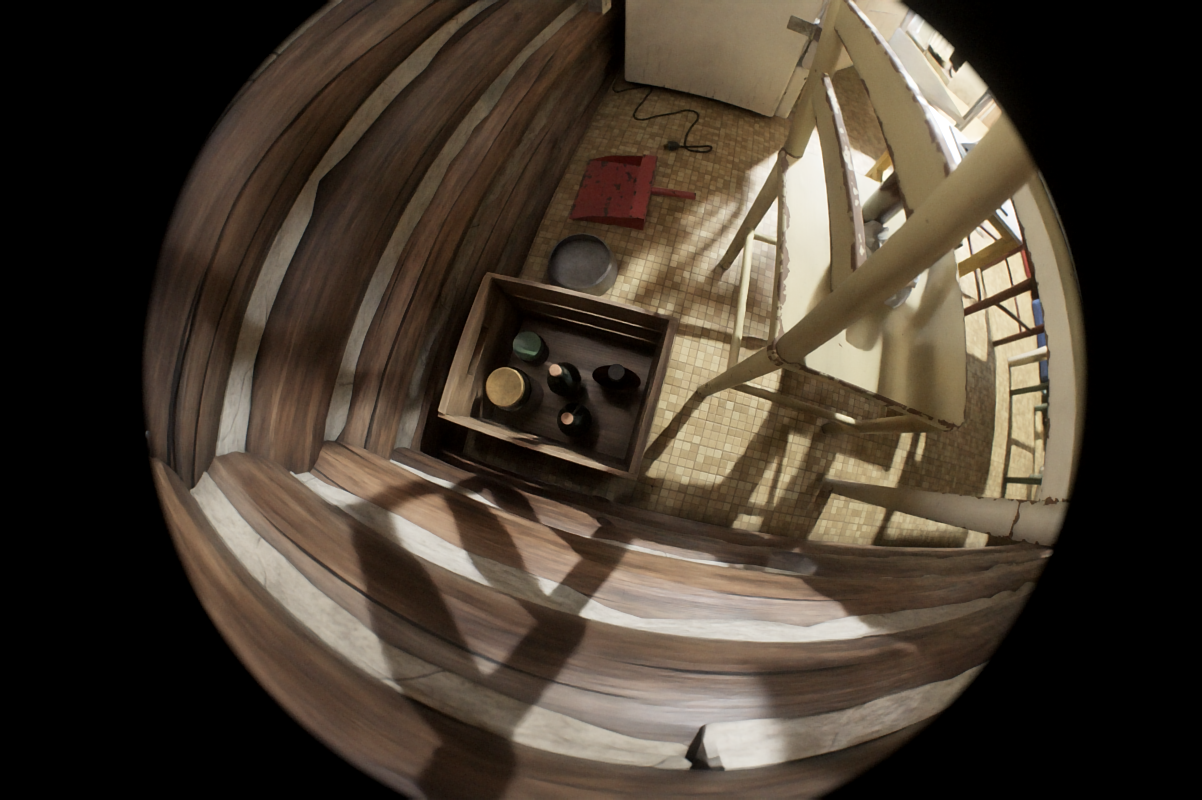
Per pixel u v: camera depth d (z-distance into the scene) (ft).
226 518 0.445
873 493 1.890
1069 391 0.515
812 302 1.299
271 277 0.751
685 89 3.105
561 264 2.860
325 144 0.731
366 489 1.093
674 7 1.989
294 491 0.734
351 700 0.226
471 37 1.073
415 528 1.012
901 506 1.559
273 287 0.769
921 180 0.399
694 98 3.263
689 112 3.213
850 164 0.765
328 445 1.218
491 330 2.228
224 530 0.399
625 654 0.625
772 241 2.311
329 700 0.198
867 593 1.092
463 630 0.567
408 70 0.899
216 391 0.569
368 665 0.380
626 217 2.795
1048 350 0.673
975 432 2.607
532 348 2.444
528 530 1.230
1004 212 1.360
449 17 0.859
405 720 0.251
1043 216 0.598
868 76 0.507
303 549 0.545
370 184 1.013
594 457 2.124
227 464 0.597
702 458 2.644
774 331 1.291
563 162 2.987
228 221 0.455
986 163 0.202
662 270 2.882
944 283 1.325
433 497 1.216
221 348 0.567
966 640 0.501
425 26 0.757
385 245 1.279
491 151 1.752
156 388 0.302
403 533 0.967
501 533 1.140
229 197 0.421
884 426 1.822
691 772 0.294
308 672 0.222
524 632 0.623
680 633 0.842
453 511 1.172
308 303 0.919
